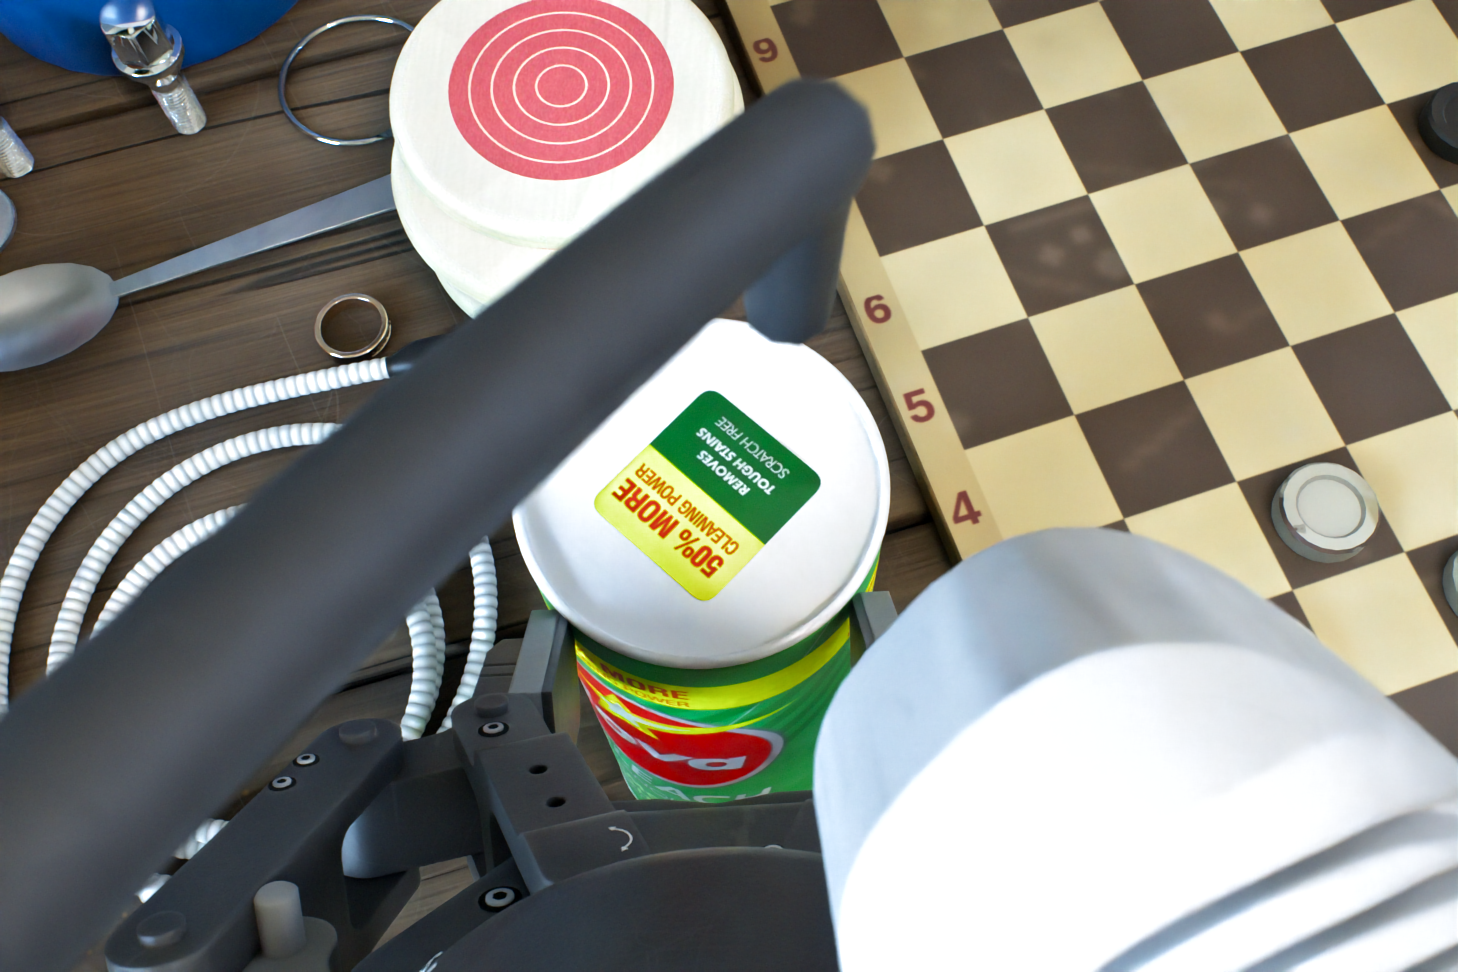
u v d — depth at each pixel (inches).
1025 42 19.53
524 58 16.83
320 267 18.94
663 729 11.27
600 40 16.94
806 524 9.91
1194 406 17.32
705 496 10.00
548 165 16.26
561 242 16.07
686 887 4.64
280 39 20.47
